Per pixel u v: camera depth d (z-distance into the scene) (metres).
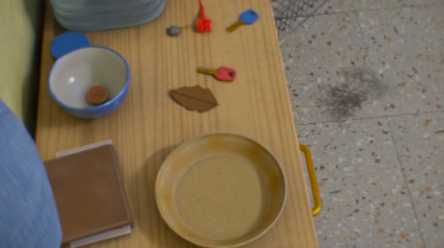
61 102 0.750
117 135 0.782
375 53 1.876
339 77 1.830
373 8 1.976
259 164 0.745
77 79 0.812
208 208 0.719
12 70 0.766
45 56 0.855
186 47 0.857
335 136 1.719
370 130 1.727
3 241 0.210
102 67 0.815
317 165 1.671
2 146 0.188
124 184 0.743
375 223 1.575
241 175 0.741
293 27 1.941
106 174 0.731
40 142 0.779
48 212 0.228
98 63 0.814
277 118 0.790
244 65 0.838
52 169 0.737
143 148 0.770
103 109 0.752
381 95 1.791
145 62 0.845
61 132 0.786
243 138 0.748
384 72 1.836
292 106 1.778
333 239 1.555
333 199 1.615
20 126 0.200
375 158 1.678
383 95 1.791
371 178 1.645
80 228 0.694
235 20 0.882
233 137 0.751
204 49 0.855
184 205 0.722
